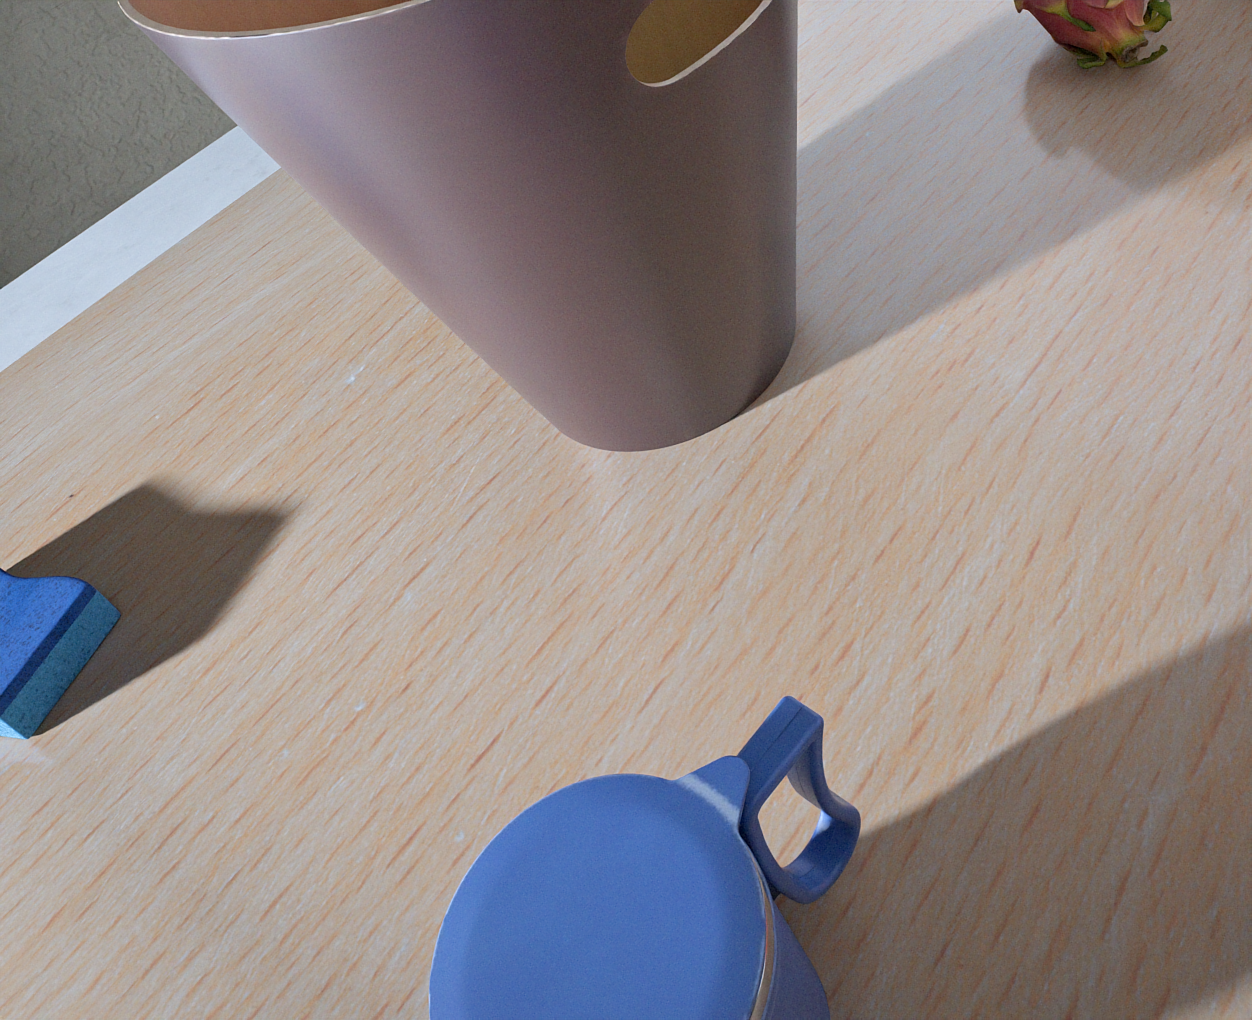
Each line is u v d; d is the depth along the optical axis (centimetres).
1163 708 38.2
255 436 58.2
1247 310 51.3
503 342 45.3
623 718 42.0
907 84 71.3
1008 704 39.5
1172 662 39.4
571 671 44.0
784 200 48.3
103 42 180.4
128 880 40.2
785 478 49.4
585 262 41.1
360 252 69.3
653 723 41.6
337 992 35.9
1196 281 53.4
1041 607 42.2
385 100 33.8
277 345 63.8
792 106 46.7
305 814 41.2
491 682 44.2
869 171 65.2
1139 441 47.1
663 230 41.8
